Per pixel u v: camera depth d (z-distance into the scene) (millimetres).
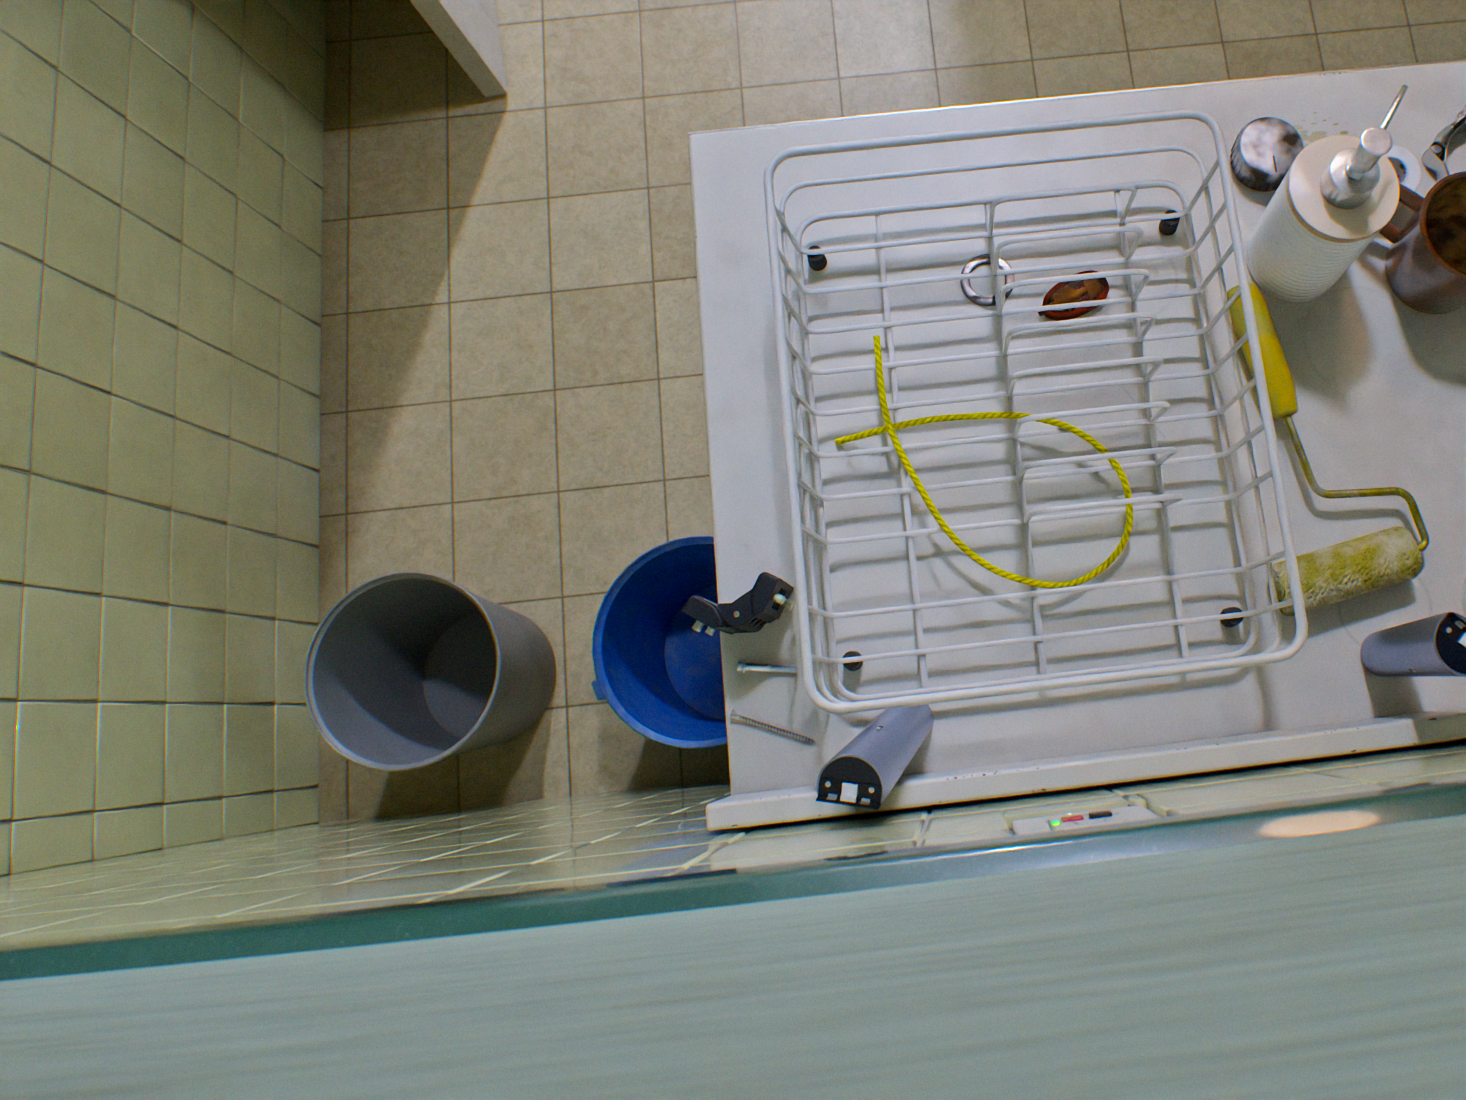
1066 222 896
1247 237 895
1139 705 817
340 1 1899
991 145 909
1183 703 817
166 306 1408
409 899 546
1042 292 883
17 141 1191
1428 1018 220
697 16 1899
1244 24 1907
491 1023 307
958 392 865
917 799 724
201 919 548
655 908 475
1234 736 797
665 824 865
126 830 1239
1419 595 836
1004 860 483
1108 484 851
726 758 1643
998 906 402
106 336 1296
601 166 1839
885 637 825
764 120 1860
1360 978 254
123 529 1290
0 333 1142
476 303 1787
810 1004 291
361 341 1771
